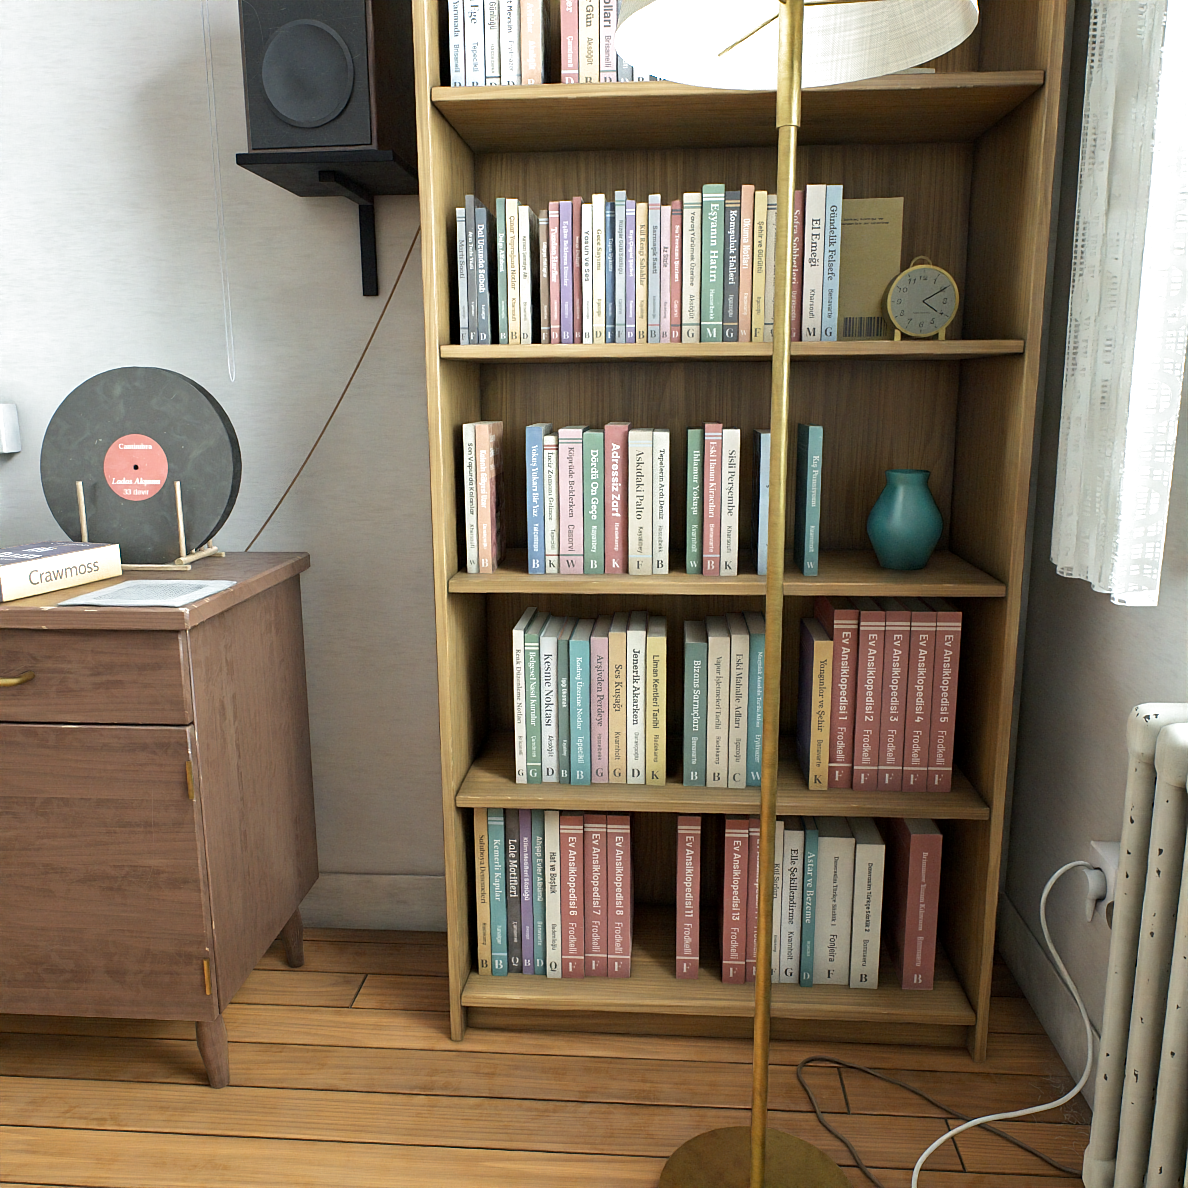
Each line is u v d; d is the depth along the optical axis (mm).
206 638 1347
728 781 1511
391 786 1836
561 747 1523
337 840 1865
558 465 1448
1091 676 1432
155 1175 1302
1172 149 969
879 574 1451
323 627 1786
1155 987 963
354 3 1356
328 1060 1523
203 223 1666
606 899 1571
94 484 1536
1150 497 1005
